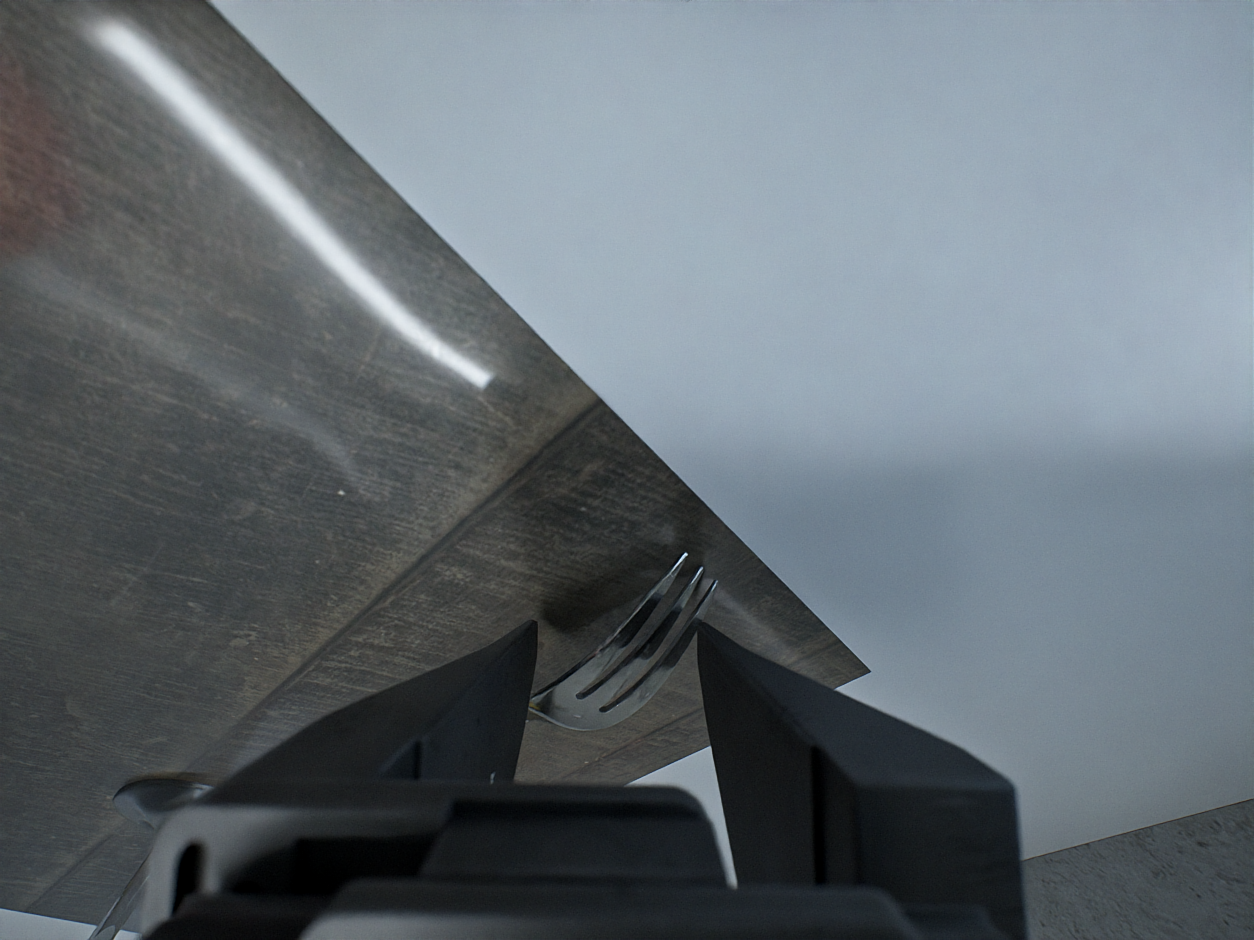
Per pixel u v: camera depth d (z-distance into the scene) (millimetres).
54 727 159
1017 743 182
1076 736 180
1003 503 116
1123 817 224
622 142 74
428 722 65
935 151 75
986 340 93
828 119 73
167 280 82
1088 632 145
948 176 77
